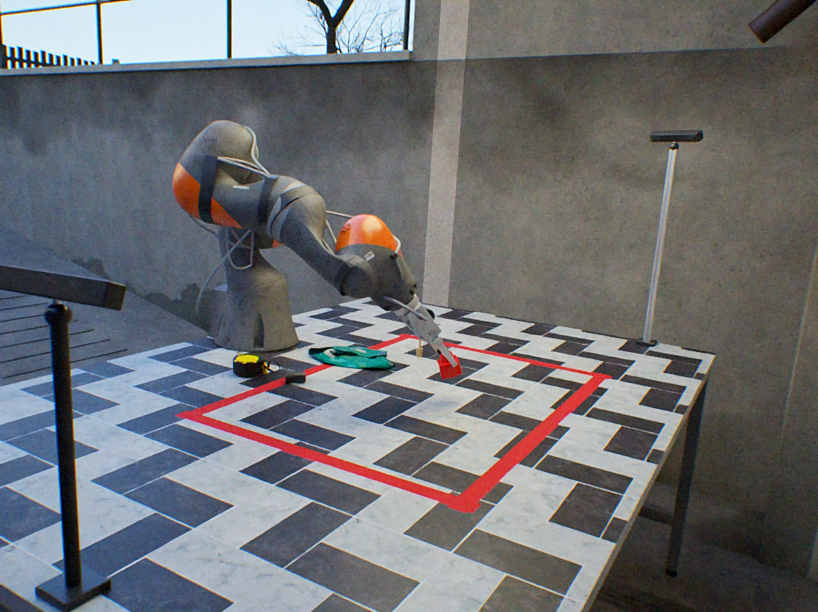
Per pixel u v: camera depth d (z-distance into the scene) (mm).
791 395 2224
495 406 1506
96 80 4538
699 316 2756
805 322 2170
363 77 3426
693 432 2136
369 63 3394
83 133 4702
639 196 2806
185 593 801
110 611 762
